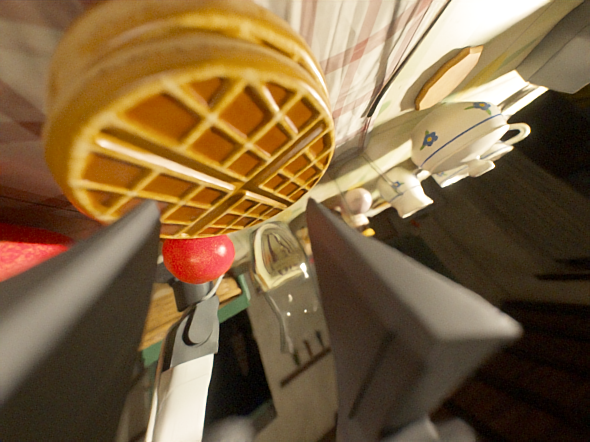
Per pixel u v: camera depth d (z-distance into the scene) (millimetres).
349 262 71
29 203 144
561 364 2074
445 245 3619
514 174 2890
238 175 139
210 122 96
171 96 82
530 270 3009
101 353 61
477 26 190
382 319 59
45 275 50
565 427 1724
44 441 50
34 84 99
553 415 1796
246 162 133
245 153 125
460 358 52
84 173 97
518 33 229
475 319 50
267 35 96
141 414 2485
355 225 527
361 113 206
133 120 85
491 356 2476
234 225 211
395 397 60
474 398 2108
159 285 395
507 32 219
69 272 52
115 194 113
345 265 74
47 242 142
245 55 85
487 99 336
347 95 175
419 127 289
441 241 3642
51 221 163
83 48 82
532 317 2867
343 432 95
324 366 2756
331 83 157
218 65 80
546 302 3049
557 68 260
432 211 3811
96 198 111
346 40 137
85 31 82
